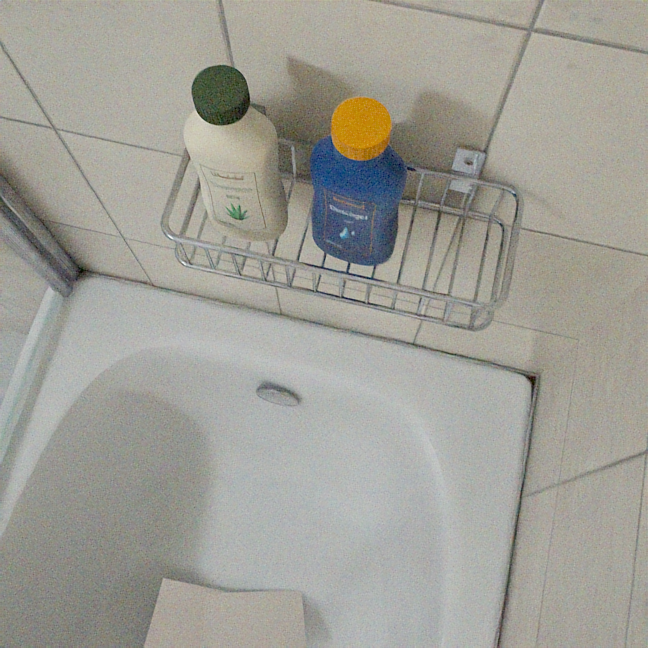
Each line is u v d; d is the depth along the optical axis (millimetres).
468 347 1036
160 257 989
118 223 909
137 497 1375
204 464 1412
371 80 529
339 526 1395
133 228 913
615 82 472
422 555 1151
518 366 1062
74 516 1205
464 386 1065
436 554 1053
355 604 1356
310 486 1399
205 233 873
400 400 1061
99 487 1255
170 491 1411
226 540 1394
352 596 1361
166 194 796
